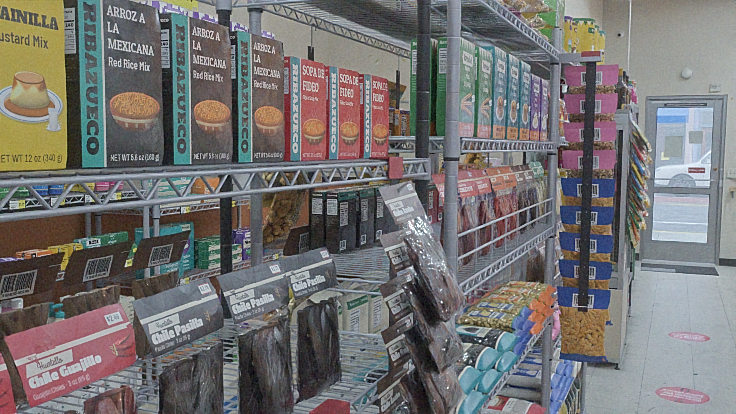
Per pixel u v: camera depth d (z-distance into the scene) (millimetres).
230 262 1504
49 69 570
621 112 4710
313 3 1625
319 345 1020
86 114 610
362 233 1864
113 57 634
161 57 692
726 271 8768
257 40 850
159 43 688
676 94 9227
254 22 1490
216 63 774
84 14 603
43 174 523
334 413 970
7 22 532
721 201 9148
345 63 5428
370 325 1926
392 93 2335
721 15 8958
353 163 1007
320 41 5345
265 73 868
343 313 1781
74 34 600
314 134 990
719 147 9160
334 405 1000
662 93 9291
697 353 5255
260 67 858
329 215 1742
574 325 2477
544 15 2496
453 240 1362
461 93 1405
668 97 9294
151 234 3217
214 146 777
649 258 9589
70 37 602
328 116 1038
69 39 603
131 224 3564
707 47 9047
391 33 2066
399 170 1158
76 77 603
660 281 8077
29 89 553
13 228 2928
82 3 602
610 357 4843
